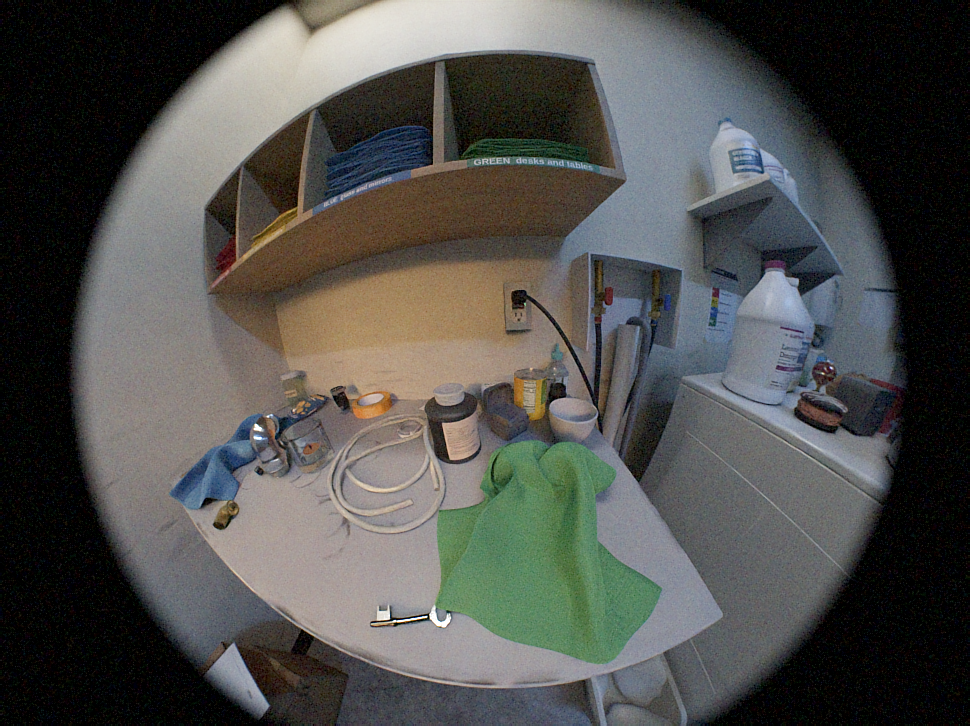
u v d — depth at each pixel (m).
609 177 0.148
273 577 0.073
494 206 0.252
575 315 0.425
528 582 0.118
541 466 0.208
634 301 0.418
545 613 0.088
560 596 0.099
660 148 0.242
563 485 0.191
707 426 0.265
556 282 0.421
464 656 0.058
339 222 0.209
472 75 0.108
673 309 0.360
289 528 0.135
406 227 0.291
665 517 0.329
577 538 0.117
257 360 0.388
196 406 0.182
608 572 0.110
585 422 0.266
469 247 0.401
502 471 0.218
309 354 0.503
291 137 0.116
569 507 0.176
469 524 0.187
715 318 0.407
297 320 0.463
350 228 0.239
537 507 0.190
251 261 0.191
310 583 0.086
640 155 0.267
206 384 0.216
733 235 0.227
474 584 0.109
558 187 0.190
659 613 0.058
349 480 0.240
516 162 0.150
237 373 0.315
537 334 0.466
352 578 0.107
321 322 0.466
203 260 0.164
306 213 0.163
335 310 0.454
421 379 0.516
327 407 0.487
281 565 0.089
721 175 0.167
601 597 0.079
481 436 0.363
